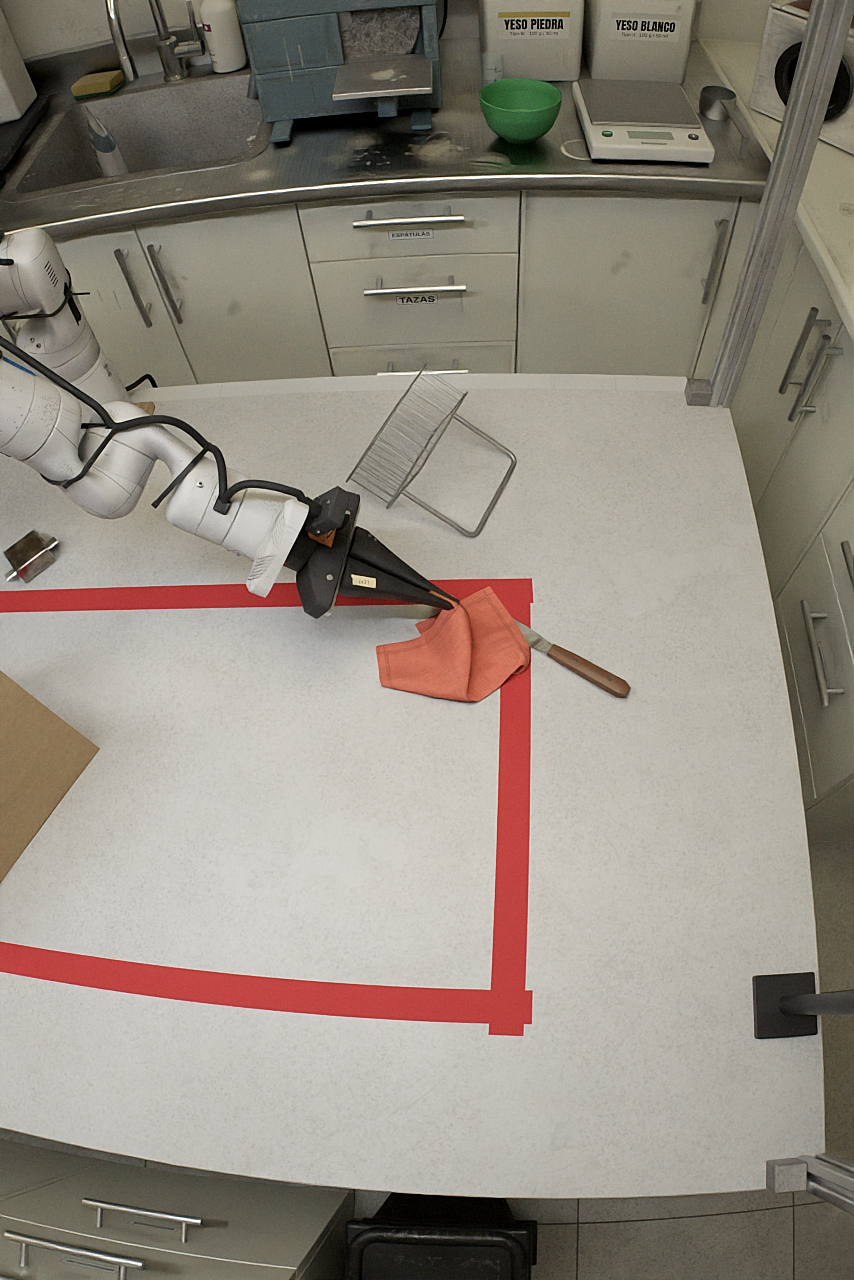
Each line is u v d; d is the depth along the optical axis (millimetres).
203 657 860
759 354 1263
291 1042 664
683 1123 596
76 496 632
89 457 632
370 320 1336
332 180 1057
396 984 683
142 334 1364
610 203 1090
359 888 728
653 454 936
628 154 1014
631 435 953
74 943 721
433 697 814
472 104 1146
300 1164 610
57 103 1345
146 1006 688
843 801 1102
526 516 908
